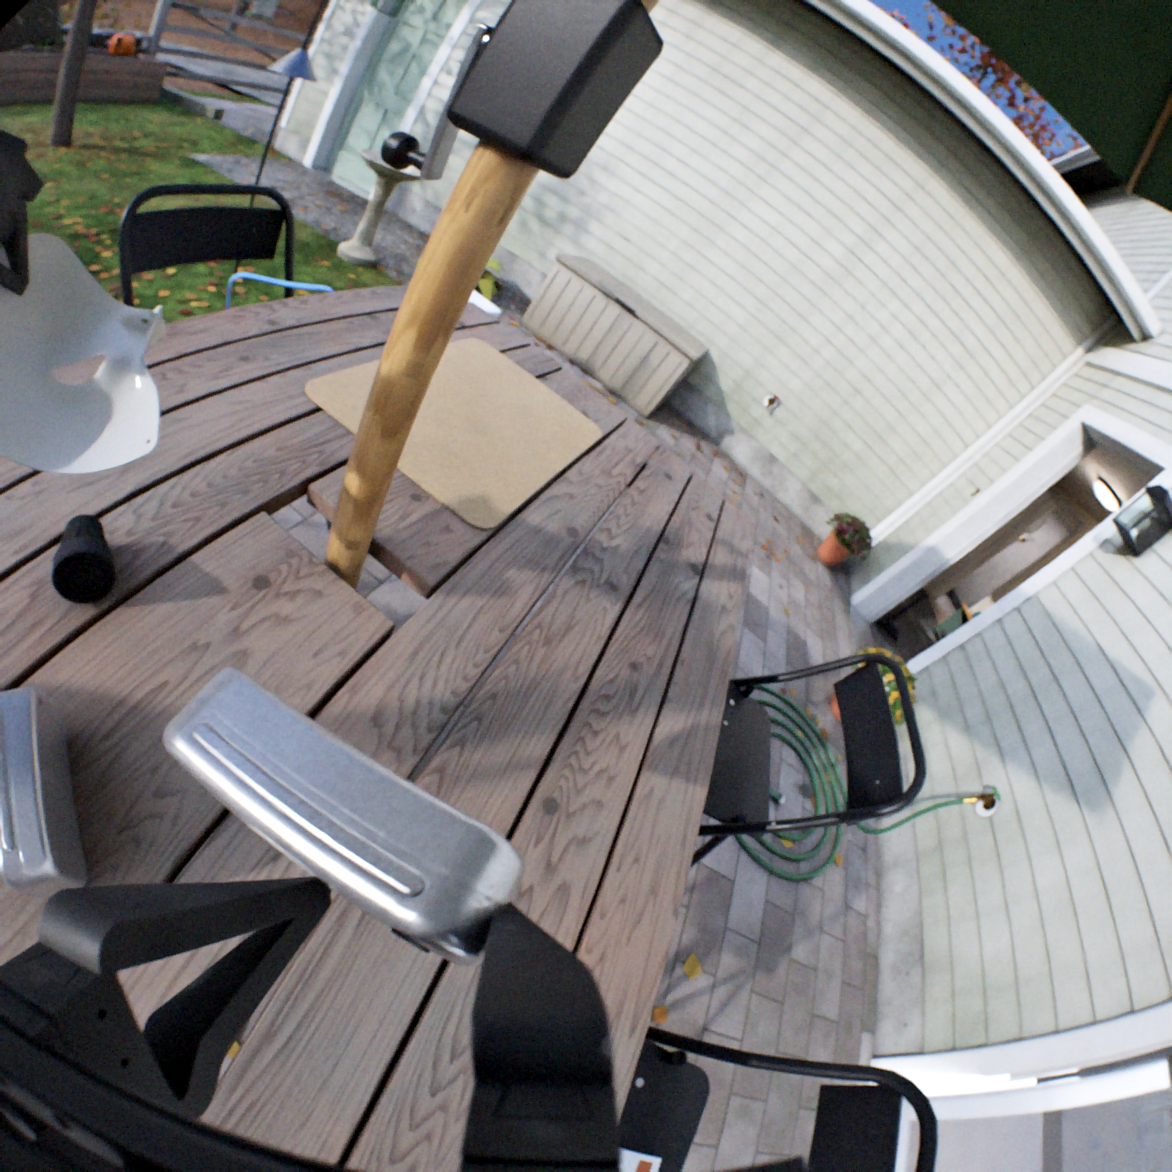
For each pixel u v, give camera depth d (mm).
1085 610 1560
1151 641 1198
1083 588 1624
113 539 266
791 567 3037
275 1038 178
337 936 236
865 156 2105
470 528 511
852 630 3079
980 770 1641
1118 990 693
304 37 3436
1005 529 4766
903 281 2512
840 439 3292
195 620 286
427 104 2493
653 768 465
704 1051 506
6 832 113
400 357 264
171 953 59
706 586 727
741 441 3551
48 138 1160
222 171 2098
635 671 531
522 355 852
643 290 3096
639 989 320
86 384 182
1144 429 1589
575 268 2607
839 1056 1112
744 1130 839
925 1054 1031
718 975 1113
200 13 2065
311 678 322
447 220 208
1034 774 1407
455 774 349
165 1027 58
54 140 1145
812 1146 370
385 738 333
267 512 386
